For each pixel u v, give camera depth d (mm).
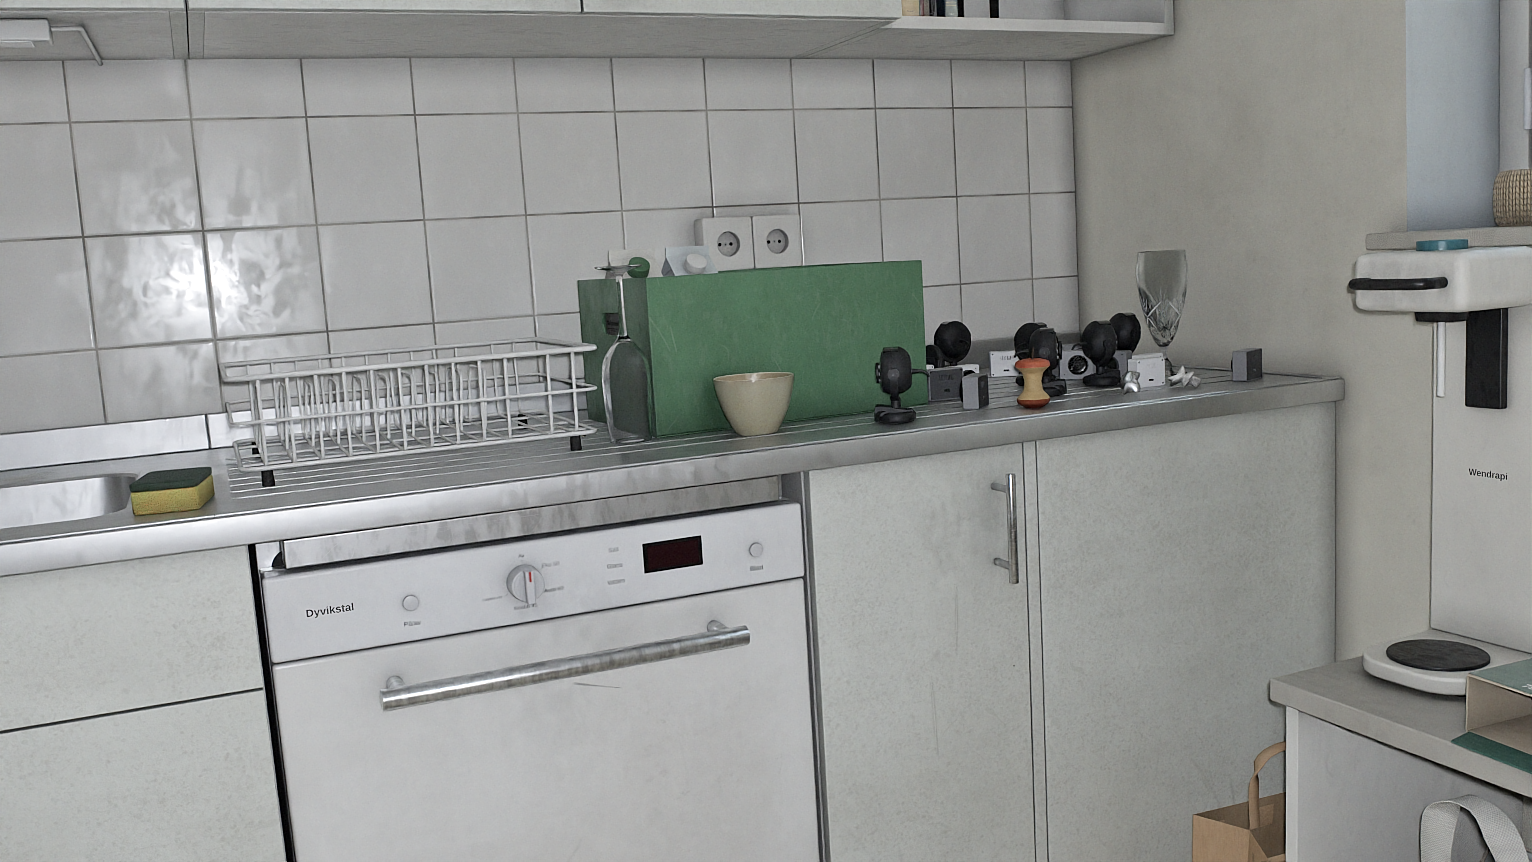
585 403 2008
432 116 1878
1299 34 1832
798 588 1537
